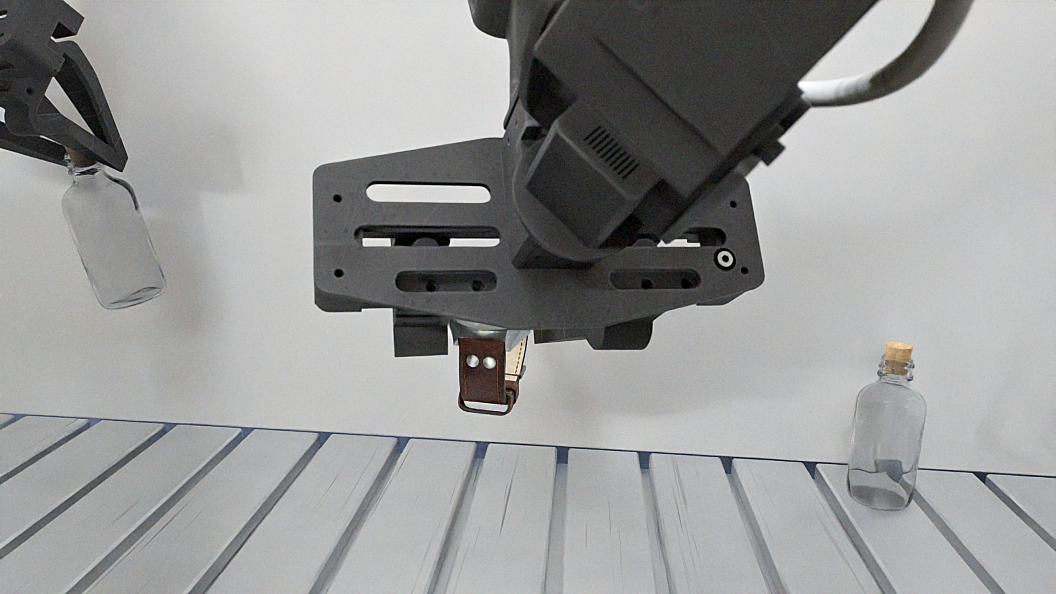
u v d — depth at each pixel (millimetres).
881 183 528
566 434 581
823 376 559
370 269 251
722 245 282
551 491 516
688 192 167
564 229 232
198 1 534
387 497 500
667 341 561
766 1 141
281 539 448
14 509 471
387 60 534
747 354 559
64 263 580
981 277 537
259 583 407
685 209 213
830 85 188
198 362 589
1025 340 544
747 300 551
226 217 564
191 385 594
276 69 540
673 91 156
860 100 179
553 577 442
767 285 548
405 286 267
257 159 554
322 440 859
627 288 286
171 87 548
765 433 571
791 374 560
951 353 549
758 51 146
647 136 166
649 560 440
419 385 581
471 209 265
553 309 261
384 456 558
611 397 573
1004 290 537
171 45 541
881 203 531
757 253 285
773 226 539
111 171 563
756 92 149
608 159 202
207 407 597
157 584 403
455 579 416
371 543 447
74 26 390
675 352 562
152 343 589
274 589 402
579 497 508
